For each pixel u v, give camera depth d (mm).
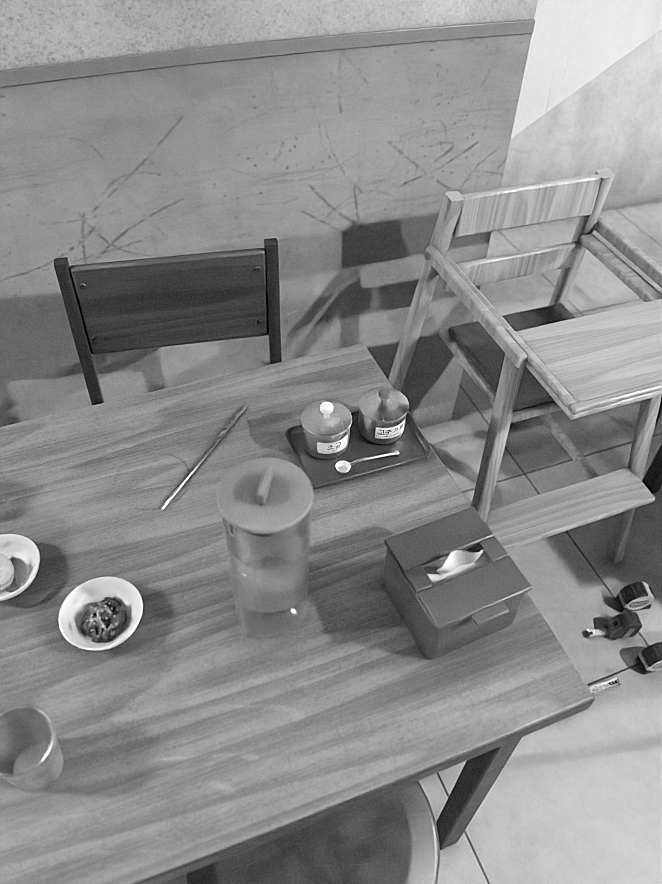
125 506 1010
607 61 1539
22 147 1198
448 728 810
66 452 1076
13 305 1395
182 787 756
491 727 812
